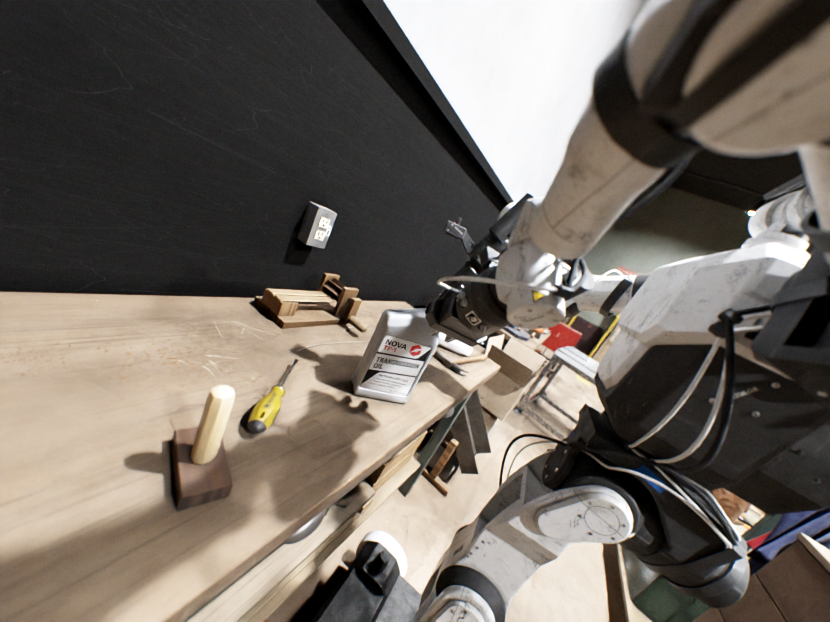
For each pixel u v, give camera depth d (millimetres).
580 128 205
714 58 120
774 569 901
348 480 461
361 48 727
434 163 1178
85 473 320
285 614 927
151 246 615
